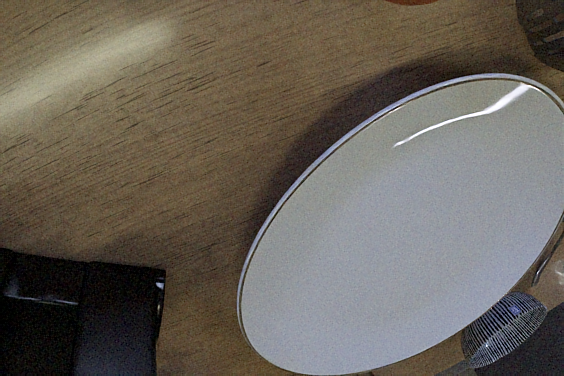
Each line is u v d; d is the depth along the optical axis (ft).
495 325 0.998
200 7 0.433
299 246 0.678
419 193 0.693
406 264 0.825
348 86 0.551
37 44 0.403
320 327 0.873
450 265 0.884
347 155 0.539
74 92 0.452
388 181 0.651
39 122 0.460
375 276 0.818
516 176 0.743
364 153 0.566
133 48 0.441
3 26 0.377
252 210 0.647
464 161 0.674
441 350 1.297
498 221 0.831
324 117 0.573
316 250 0.708
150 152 0.533
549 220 0.818
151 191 0.572
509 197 0.786
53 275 0.554
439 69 0.571
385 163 0.619
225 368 0.948
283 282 0.720
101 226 0.586
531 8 0.498
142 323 0.540
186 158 0.555
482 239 0.857
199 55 0.469
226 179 0.595
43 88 0.436
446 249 0.836
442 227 0.780
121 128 0.500
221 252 0.688
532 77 0.630
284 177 0.622
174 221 0.618
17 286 0.506
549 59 0.556
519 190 0.775
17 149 0.472
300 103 0.549
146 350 0.503
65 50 0.418
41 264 0.561
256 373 1.007
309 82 0.532
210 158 0.565
